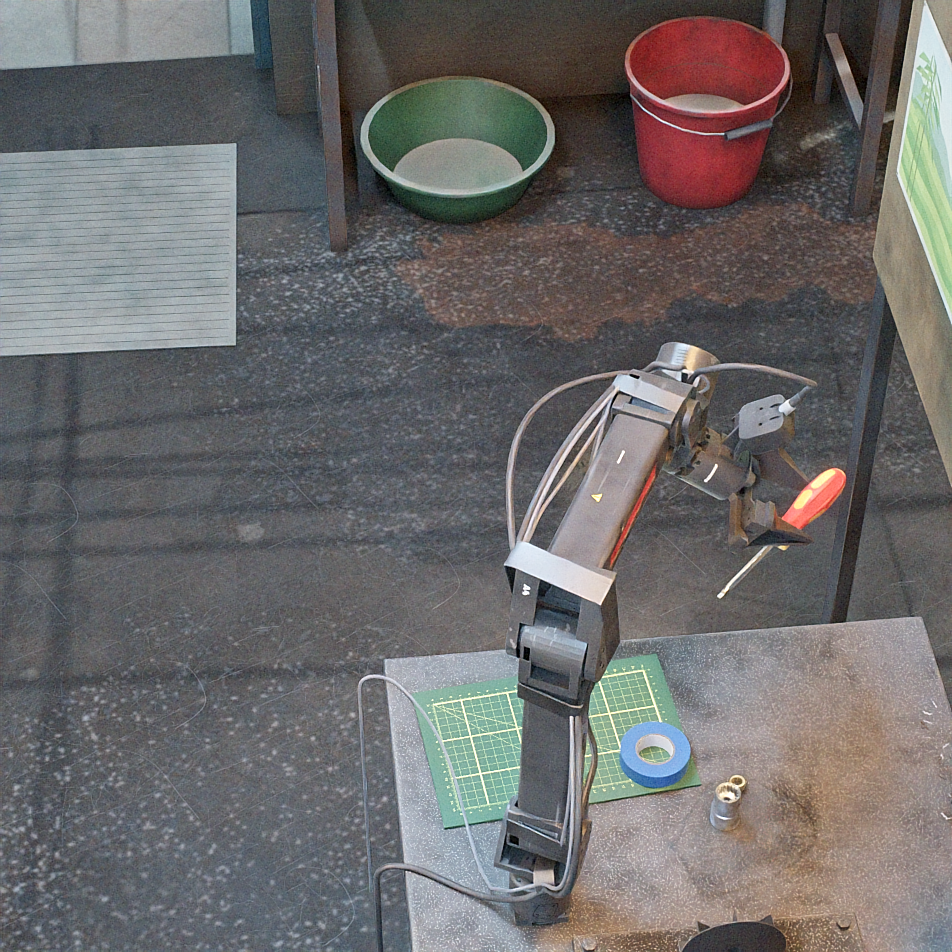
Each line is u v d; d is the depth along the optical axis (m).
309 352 3.992
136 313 4.056
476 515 3.725
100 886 3.234
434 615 3.578
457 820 2.396
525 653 2.098
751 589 3.614
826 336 4.017
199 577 3.634
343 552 3.670
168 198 4.275
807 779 2.436
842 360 3.975
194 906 3.211
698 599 3.600
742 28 4.236
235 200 4.273
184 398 3.914
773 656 2.552
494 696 2.510
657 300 4.083
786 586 3.618
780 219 4.237
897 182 2.577
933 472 3.789
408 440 3.843
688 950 2.185
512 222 4.233
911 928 2.308
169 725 3.431
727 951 2.200
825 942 2.283
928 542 3.682
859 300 4.082
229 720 3.437
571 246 4.185
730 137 4.073
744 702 2.507
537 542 3.684
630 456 2.124
